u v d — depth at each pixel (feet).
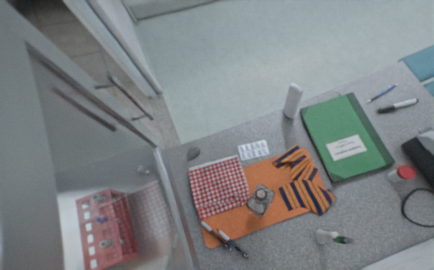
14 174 0.684
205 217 2.097
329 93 2.652
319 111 2.485
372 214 2.173
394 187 2.268
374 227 2.133
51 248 0.693
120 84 1.403
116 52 4.600
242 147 2.376
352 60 6.611
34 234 0.664
